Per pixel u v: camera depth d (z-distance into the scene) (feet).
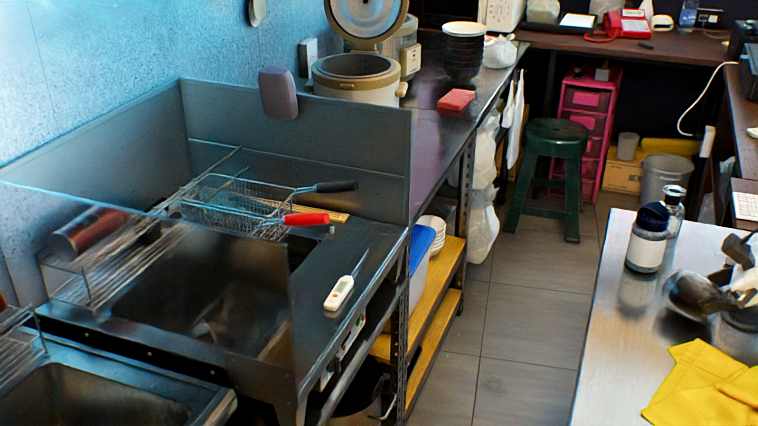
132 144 5.235
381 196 5.439
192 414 3.840
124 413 4.197
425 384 7.629
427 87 8.296
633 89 11.538
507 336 8.337
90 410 4.325
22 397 4.083
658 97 11.450
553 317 8.656
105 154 4.980
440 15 10.458
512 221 10.302
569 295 9.054
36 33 4.249
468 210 7.922
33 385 4.148
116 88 4.996
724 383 3.870
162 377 4.092
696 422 3.655
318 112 5.289
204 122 5.744
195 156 5.956
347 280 4.750
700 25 10.615
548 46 9.986
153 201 5.603
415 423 7.138
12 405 4.021
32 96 4.307
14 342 4.361
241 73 6.542
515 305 8.866
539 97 12.191
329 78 6.413
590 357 4.156
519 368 7.854
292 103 5.198
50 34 4.351
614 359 4.141
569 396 7.476
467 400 7.421
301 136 5.451
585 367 4.080
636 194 11.447
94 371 4.135
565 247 10.064
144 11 5.124
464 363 7.923
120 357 4.214
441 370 7.822
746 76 8.140
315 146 5.447
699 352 4.169
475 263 8.826
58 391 4.315
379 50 7.928
